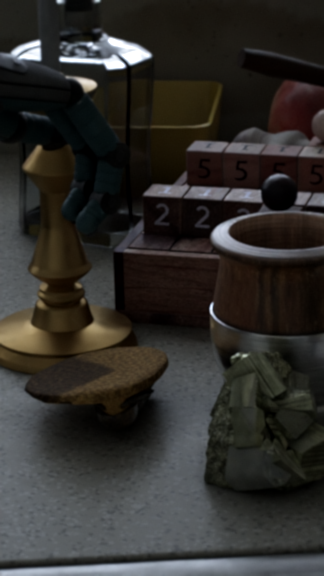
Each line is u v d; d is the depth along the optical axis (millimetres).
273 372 805
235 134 1414
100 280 1101
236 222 887
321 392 867
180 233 1037
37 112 931
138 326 1021
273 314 847
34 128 853
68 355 951
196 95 1374
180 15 1376
